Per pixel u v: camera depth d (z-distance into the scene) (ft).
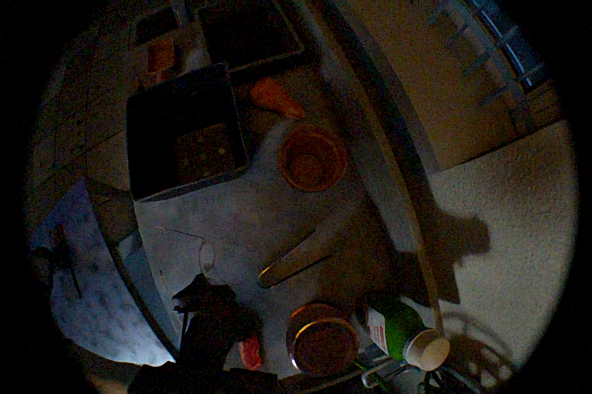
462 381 0.981
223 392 0.598
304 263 1.632
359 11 1.184
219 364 0.792
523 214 0.750
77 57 4.372
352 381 3.761
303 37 1.758
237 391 0.642
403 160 1.636
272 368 1.498
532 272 0.713
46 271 0.883
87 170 4.076
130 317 1.403
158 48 1.613
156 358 1.377
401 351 0.945
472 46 1.203
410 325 0.978
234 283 1.566
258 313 1.553
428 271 1.274
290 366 1.514
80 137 4.137
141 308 1.462
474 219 1.100
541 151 0.581
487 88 1.167
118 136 4.264
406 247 1.395
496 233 0.948
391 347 1.019
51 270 1.129
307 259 1.638
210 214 1.612
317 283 1.622
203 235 1.588
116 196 2.072
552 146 0.517
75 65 4.334
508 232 0.863
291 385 3.960
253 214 1.642
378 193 1.558
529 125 0.754
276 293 1.586
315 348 1.216
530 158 0.650
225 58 1.658
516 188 0.768
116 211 4.068
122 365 0.500
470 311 1.236
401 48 1.159
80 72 4.329
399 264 1.547
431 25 1.205
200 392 0.524
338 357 1.219
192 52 1.766
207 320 0.896
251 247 1.612
